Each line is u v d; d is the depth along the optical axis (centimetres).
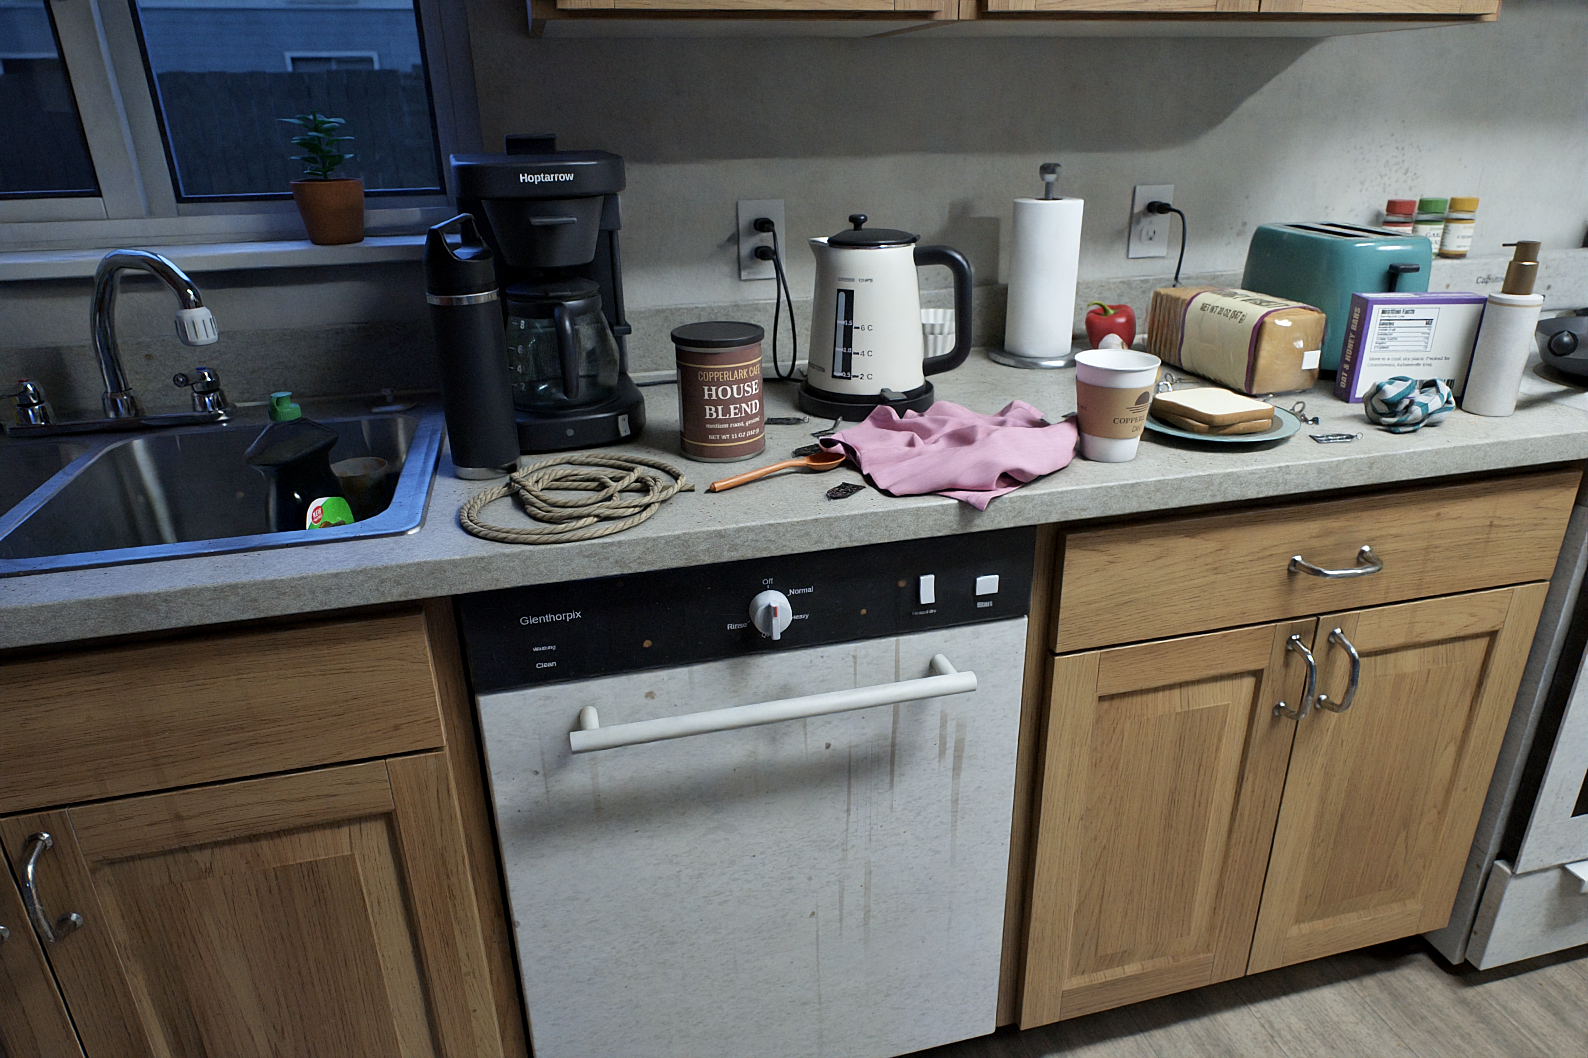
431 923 107.0
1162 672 119.8
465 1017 112.7
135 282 131.7
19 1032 99.6
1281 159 166.4
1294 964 161.2
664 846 111.6
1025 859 128.3
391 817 101.6
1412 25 136.7
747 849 114.7
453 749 102.3
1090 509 105.9
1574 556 130.6
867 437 115.1
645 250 146.3
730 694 106.5
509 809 104.9
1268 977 158.9
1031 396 136.7
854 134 147.7
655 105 139.5
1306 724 129.2
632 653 101.3
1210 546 114.5
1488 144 175.2
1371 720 132.1
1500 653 133.4
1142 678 119.3
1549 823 142.1
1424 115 170.0
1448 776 141.3
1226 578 116.9
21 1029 99.5
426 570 90.3
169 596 85.6
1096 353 113.7
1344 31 147.2
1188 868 133.8
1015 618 112.4
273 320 137.4
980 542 106.8
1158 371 137.8
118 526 120.1
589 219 112.7
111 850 95.0
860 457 109.1
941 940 127.9
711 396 110.2
